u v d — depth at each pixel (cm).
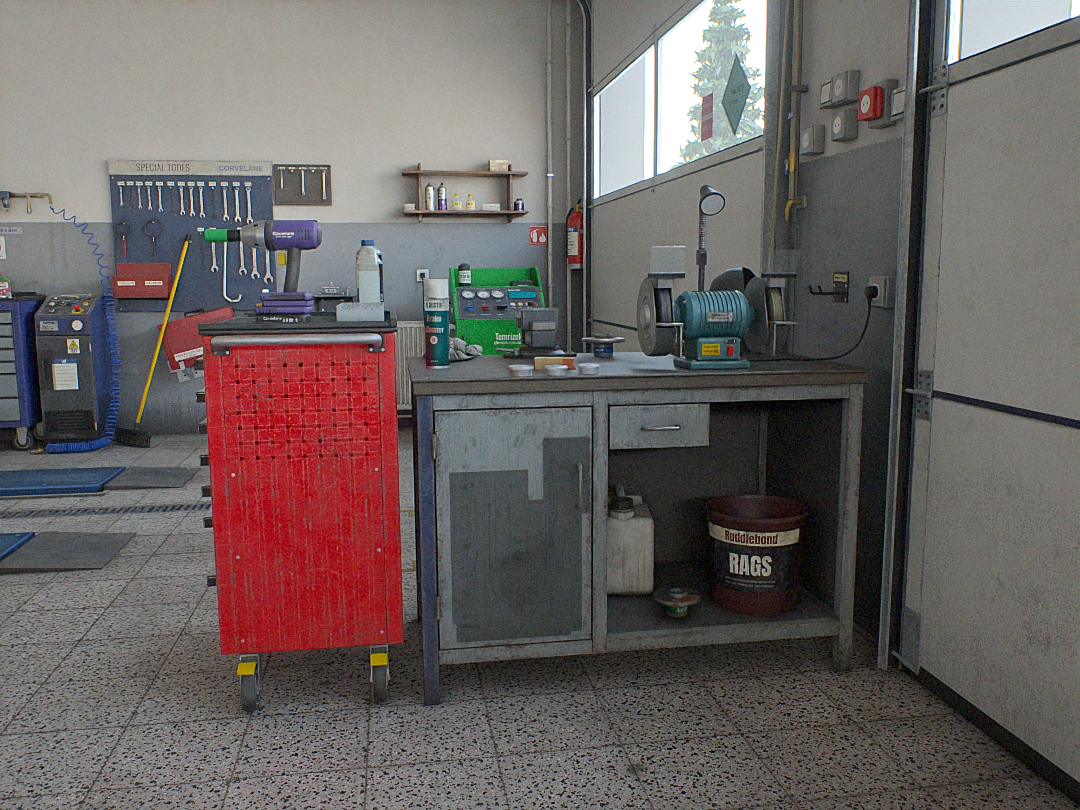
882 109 259.8
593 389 232.6
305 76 636.0
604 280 597.7
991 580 215.0
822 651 270.8
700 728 225.2
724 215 380.6
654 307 240.0
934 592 238.3
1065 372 189.3
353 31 637.1
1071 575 189.1
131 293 622.3
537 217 676.1
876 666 260.0
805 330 322.5
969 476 222.4
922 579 243.6
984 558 217.4
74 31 607.9
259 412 223.3
